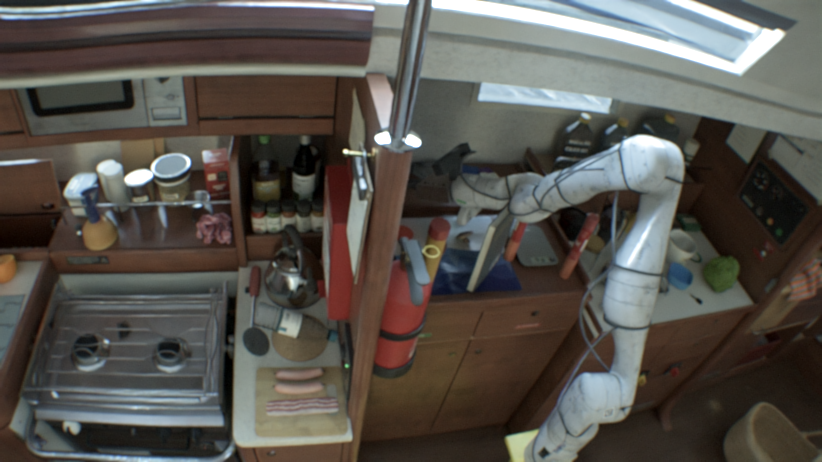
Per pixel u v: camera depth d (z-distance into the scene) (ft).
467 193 3.442
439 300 4.115
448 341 4.482
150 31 1.864
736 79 2.802
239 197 3.924
